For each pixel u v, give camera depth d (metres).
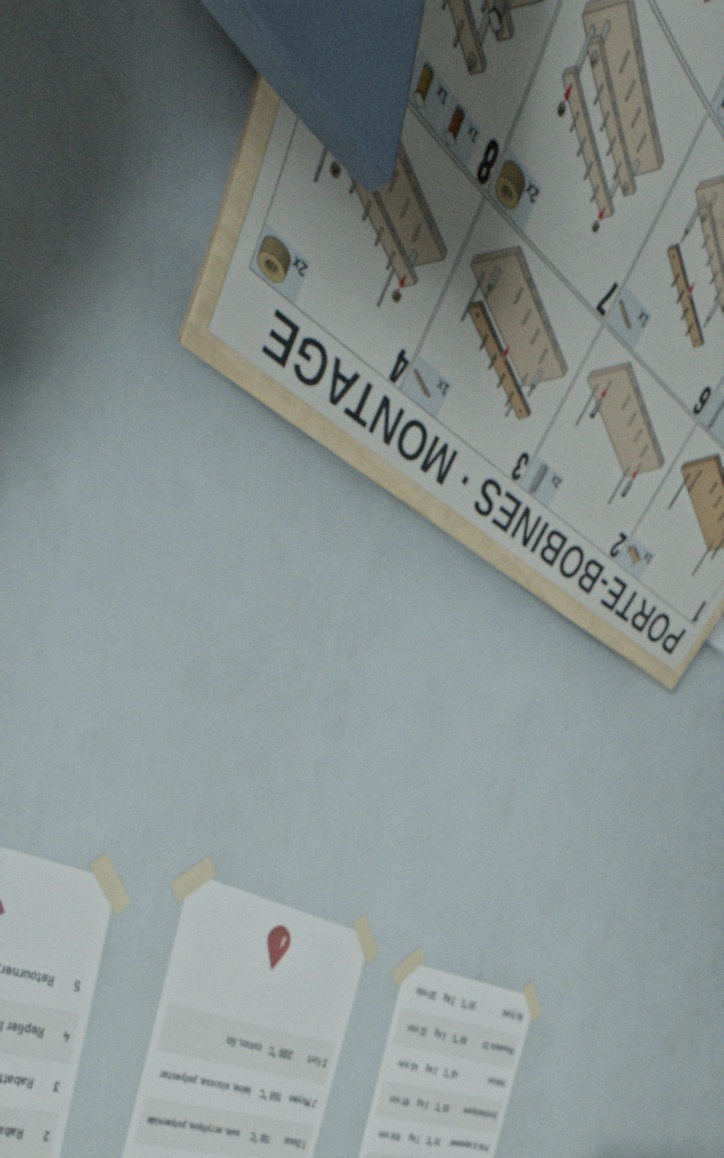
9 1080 0.594
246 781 0.637
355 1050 0.748
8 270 0.494
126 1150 0.653
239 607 0.606
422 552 0.673
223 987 0.665
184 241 0.537
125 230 0.520
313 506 0.618
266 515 0.601
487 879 0.784
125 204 0.517
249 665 0.619
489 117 0.513
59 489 0.530
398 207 0.518
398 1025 0.767
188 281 0.543
